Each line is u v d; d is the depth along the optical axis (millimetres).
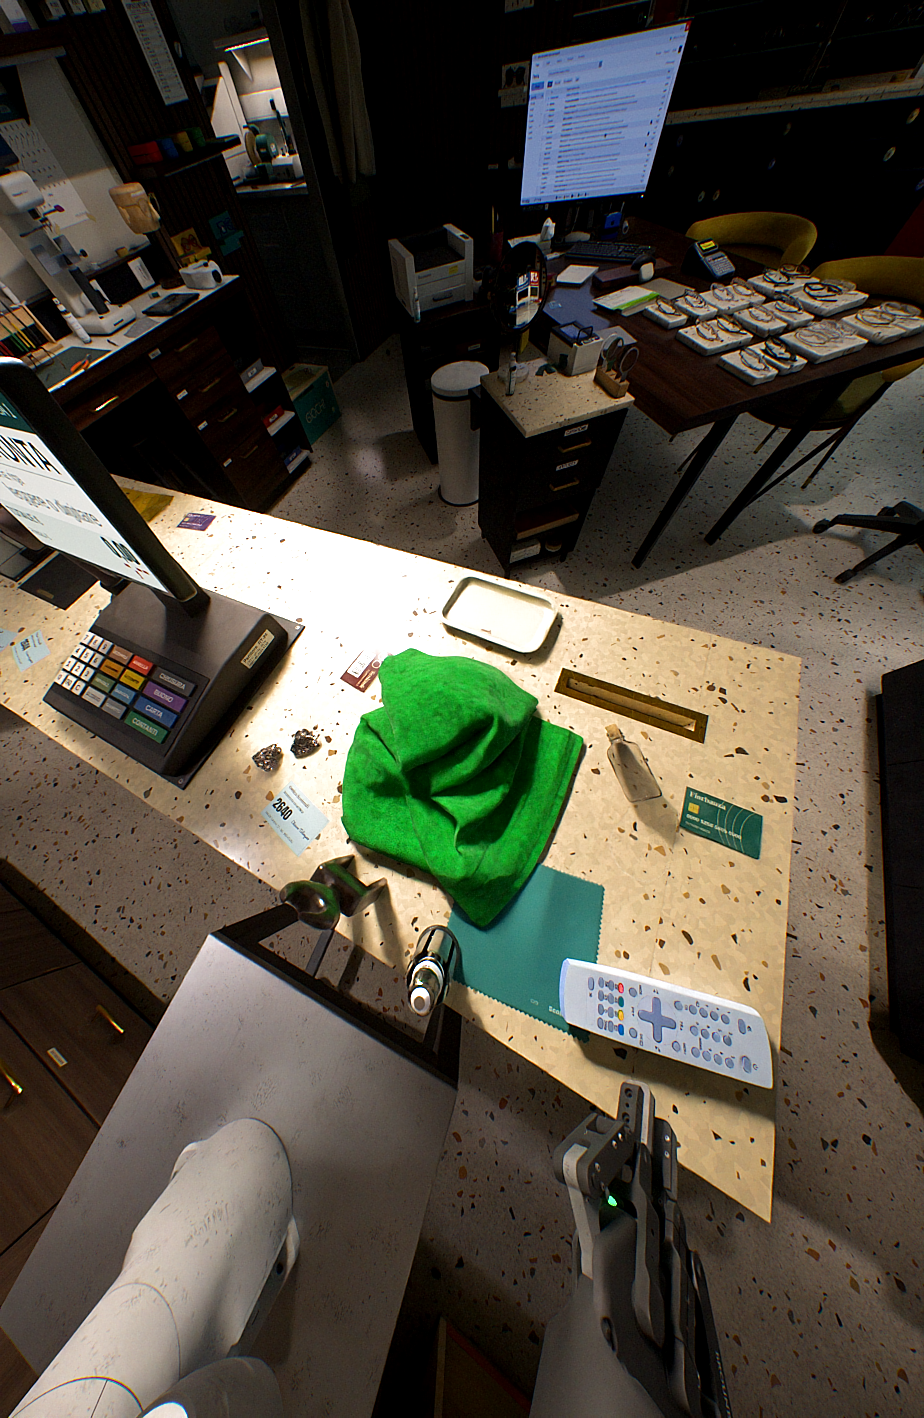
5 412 249
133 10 1337
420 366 1742
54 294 1349
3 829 1440
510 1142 891
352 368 3027
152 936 1198
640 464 2026
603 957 333
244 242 1948
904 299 1282
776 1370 710
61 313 1429
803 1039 915
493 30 1832
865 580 1513
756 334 1124
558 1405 134
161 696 461
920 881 912
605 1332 145
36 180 1305
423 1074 405
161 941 1188
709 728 419
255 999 455
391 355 3057
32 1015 888
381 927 364
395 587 580
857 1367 702
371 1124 391
